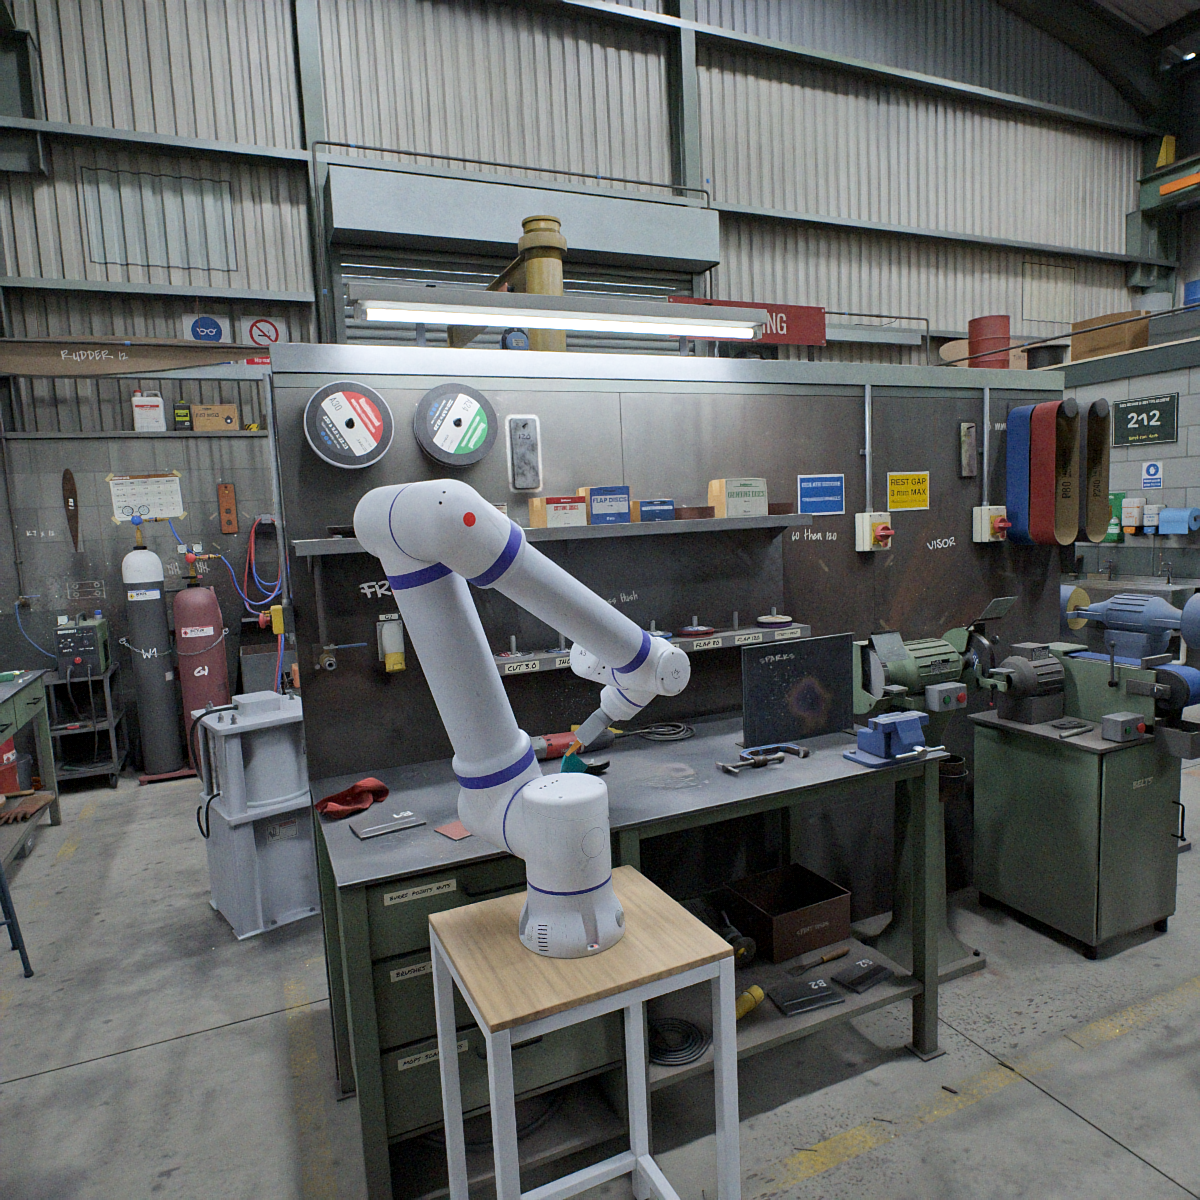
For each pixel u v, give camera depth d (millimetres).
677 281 6962
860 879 3091
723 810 1981
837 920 2541
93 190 5472
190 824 4476
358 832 1832
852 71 7809
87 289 5326
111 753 5560
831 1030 2473
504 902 1660
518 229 6017
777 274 7672
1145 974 2671
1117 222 9493
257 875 3221
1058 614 3412
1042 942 2897
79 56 5380
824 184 7828
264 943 3154
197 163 5708
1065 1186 1868
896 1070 2284
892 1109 2137
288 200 5942
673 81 7061
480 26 6389
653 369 2559
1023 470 3129
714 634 2617
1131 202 9568
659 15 6769
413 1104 1736
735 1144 1487
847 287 8037
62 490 5363
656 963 1409
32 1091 2357
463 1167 1667
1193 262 9737
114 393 5627
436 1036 1756
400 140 6220
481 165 6484
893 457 2983
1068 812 2788
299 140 5937
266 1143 2121
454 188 5806
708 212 6634
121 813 4703
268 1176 2011
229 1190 1973
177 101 5607
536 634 2476
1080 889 2770
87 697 5521
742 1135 2075
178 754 5360
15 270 5342
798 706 2399
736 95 7348
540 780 1533
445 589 1441
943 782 2596
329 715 2257
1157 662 2788
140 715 5254
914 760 2173
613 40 6847
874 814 3091
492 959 1447
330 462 2164
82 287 5314
